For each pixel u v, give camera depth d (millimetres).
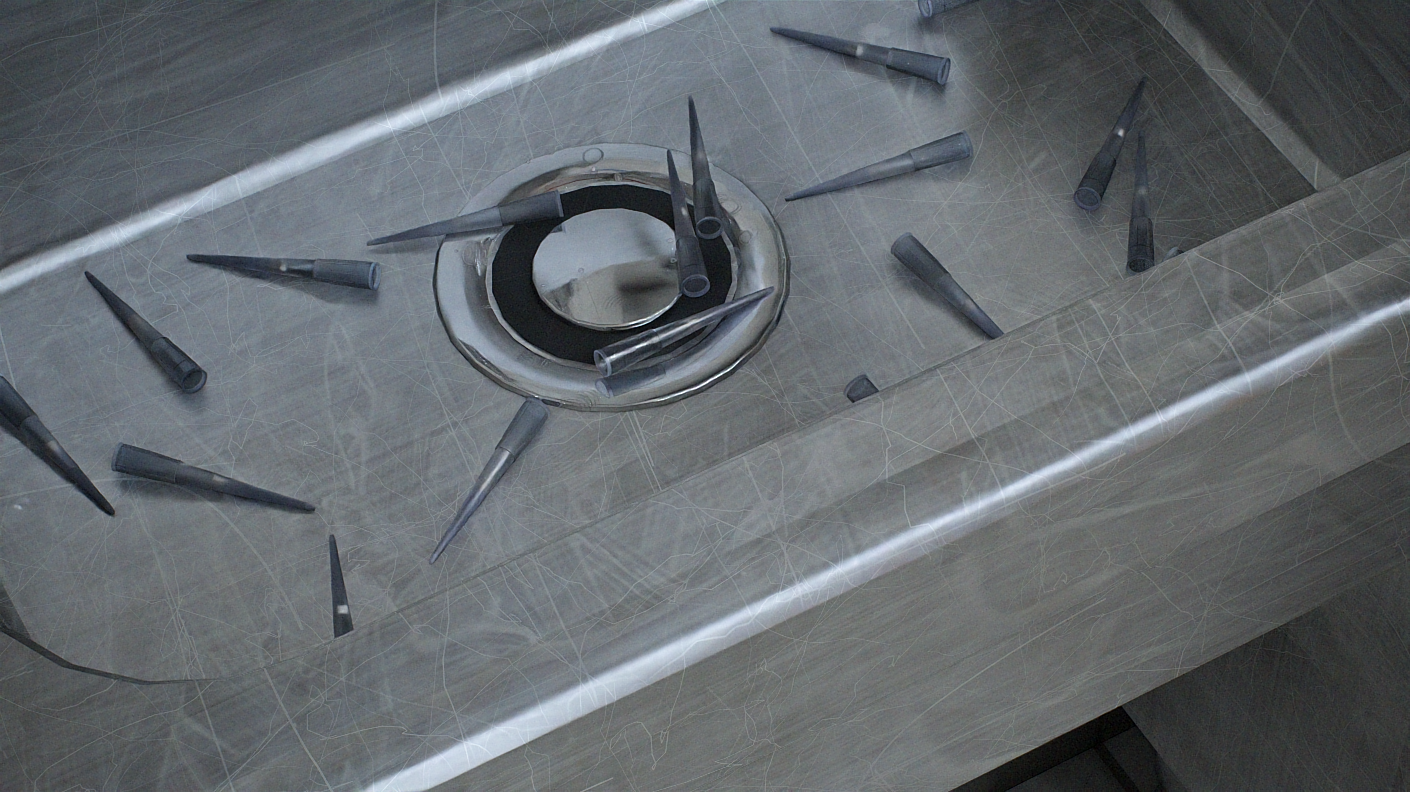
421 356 834
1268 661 1314
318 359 834
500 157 877
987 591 666
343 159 878
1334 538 732
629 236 854
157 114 847
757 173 872
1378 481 723
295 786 607
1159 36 901
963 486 648
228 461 814
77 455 816
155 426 821
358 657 627
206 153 863
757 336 834
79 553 797
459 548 796
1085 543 672
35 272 853
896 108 886
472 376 830
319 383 829
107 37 824
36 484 810
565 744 624
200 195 868
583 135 882
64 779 611
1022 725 718
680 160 873
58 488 810
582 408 821
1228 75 889
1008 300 842
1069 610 693
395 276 851
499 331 837
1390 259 684
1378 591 1207
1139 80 891
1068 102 886
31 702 622
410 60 878
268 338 839
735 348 832
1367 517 733
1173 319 676
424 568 792
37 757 614
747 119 884
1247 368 666
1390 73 830
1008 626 680
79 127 837
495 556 794
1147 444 658
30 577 793
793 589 634
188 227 863
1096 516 667
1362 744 1269
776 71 896
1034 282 846
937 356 831
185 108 850
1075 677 715
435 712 617
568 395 823
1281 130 876
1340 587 750
